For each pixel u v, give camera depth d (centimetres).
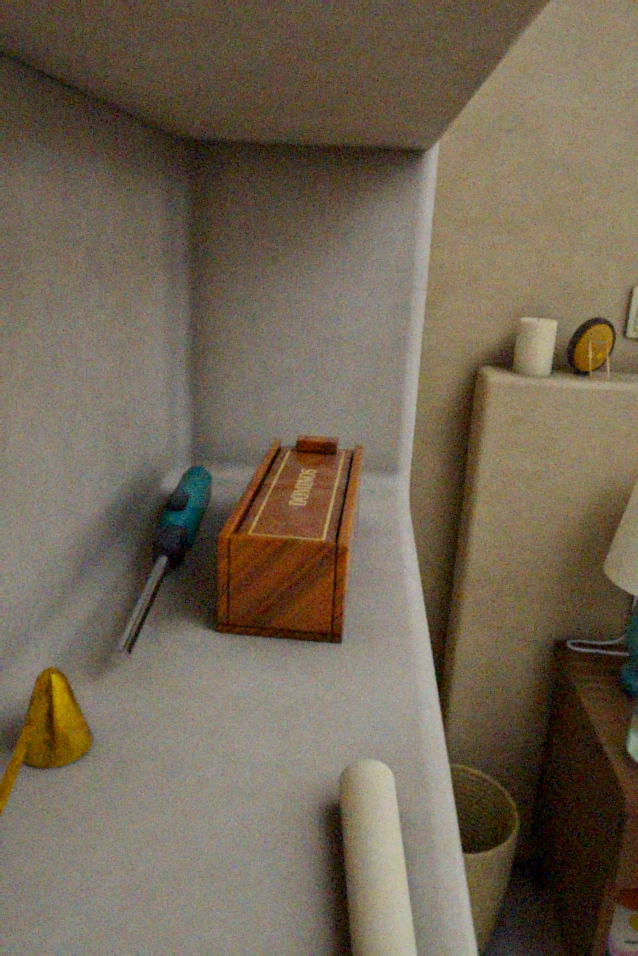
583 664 125.9
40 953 22.7
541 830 138.2
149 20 23.7
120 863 26.0
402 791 30.0
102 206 43.3
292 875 25.9
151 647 39.2
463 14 21.4
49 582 39.1
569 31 115.3
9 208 32.1
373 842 24.9
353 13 21.8
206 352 63.0
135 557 49.6
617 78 116.8
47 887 24.9
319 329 61.9
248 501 44.5
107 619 41.7
